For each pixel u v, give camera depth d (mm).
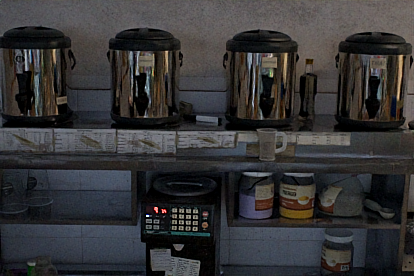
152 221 1826
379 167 1805
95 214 1956
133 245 2268
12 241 2261
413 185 2227
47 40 1818
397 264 1941
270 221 1920
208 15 2088
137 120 1851
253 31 1890
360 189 2229
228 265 2291
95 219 1911
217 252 2019
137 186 1903
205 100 2152
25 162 1792
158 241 1834
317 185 2224
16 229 2251
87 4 2076
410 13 2092
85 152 1862
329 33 2105
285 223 1907
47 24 2090
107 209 2005
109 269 2225
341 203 1958
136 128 1857
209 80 2136
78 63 2120
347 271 2168
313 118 2071
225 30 2099
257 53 1812
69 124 1900
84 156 1836
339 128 1909
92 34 2099
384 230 2131
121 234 2258
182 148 1863
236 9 2084
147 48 1804
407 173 1810
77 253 2274
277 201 2111
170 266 1930
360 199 1979
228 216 1900
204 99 2152
